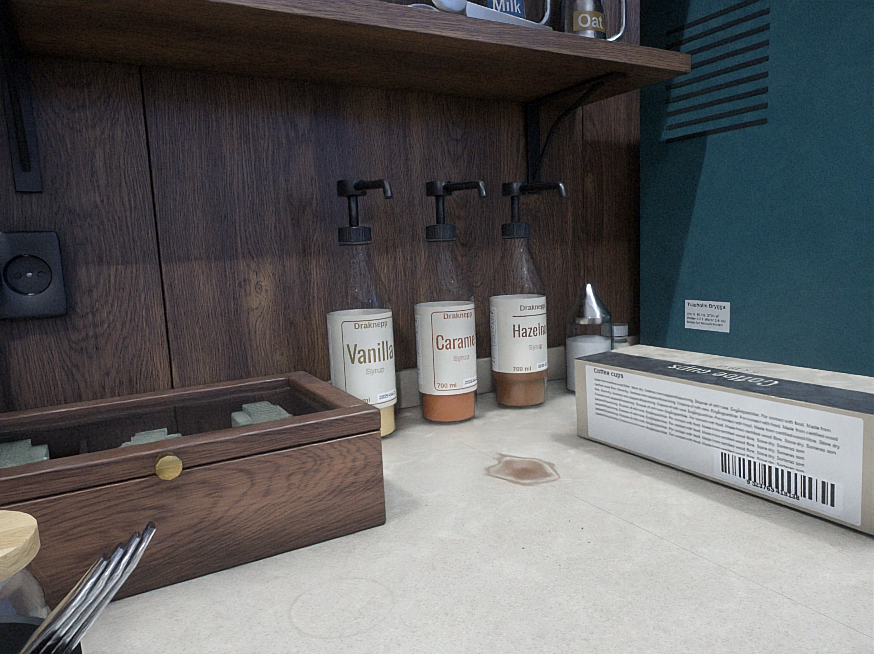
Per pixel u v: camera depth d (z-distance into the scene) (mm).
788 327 750
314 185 745
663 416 560
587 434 652
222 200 694
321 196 750
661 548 420
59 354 629
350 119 759
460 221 851
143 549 203
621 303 1020
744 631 329
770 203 753
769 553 408
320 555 432
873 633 323
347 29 559
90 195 630
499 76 739
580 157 947
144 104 647
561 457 606
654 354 643
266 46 595
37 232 594
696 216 845
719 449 514
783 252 745
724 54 784
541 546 431
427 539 448
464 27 598
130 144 643
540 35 644
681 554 411
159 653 332
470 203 856
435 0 581
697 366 576
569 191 942
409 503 513
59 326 627
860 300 677
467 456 621
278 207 726
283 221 730
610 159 978
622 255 1010
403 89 780
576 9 774
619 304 1018
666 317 906
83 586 196
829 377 504
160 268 678
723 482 516
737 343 811
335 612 363
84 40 557
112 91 631
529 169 892
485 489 535
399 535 456
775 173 744
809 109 702
